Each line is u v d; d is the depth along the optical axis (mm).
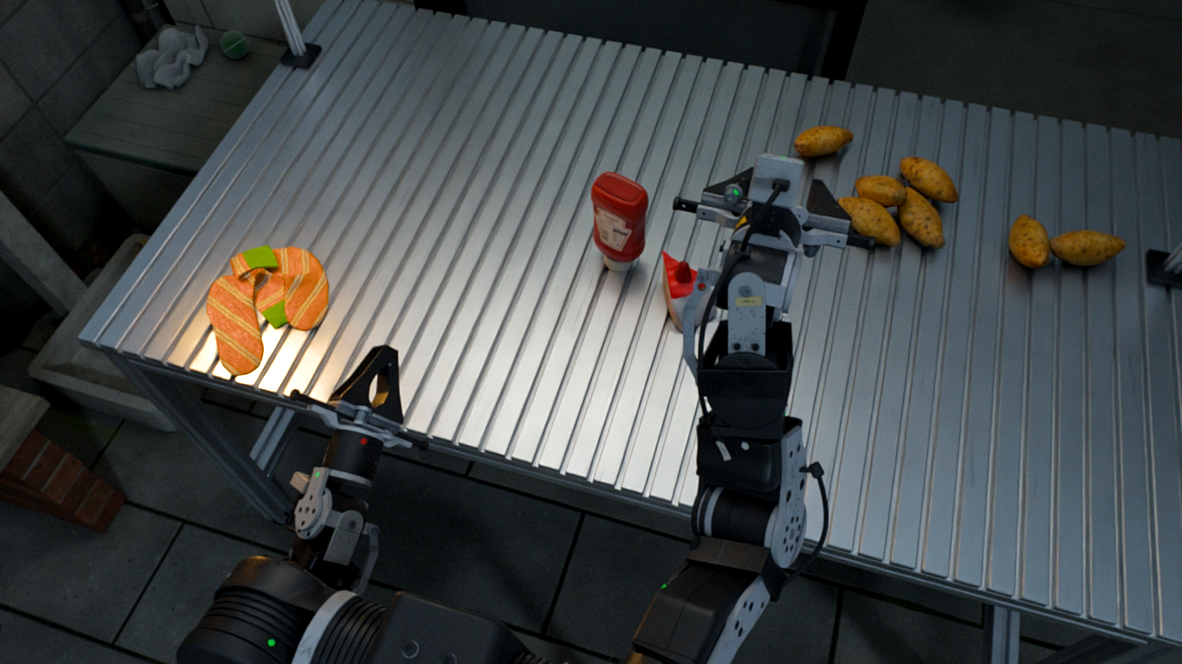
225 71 2179
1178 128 2546
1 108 2099
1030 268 1303
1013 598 1039
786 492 684
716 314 1264
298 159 1482
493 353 1255
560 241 1349
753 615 684
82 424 2135
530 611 1846
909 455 1131
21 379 2214
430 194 1413
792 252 650
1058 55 2738
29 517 2004
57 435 2121
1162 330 1221
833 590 1847
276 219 1395
